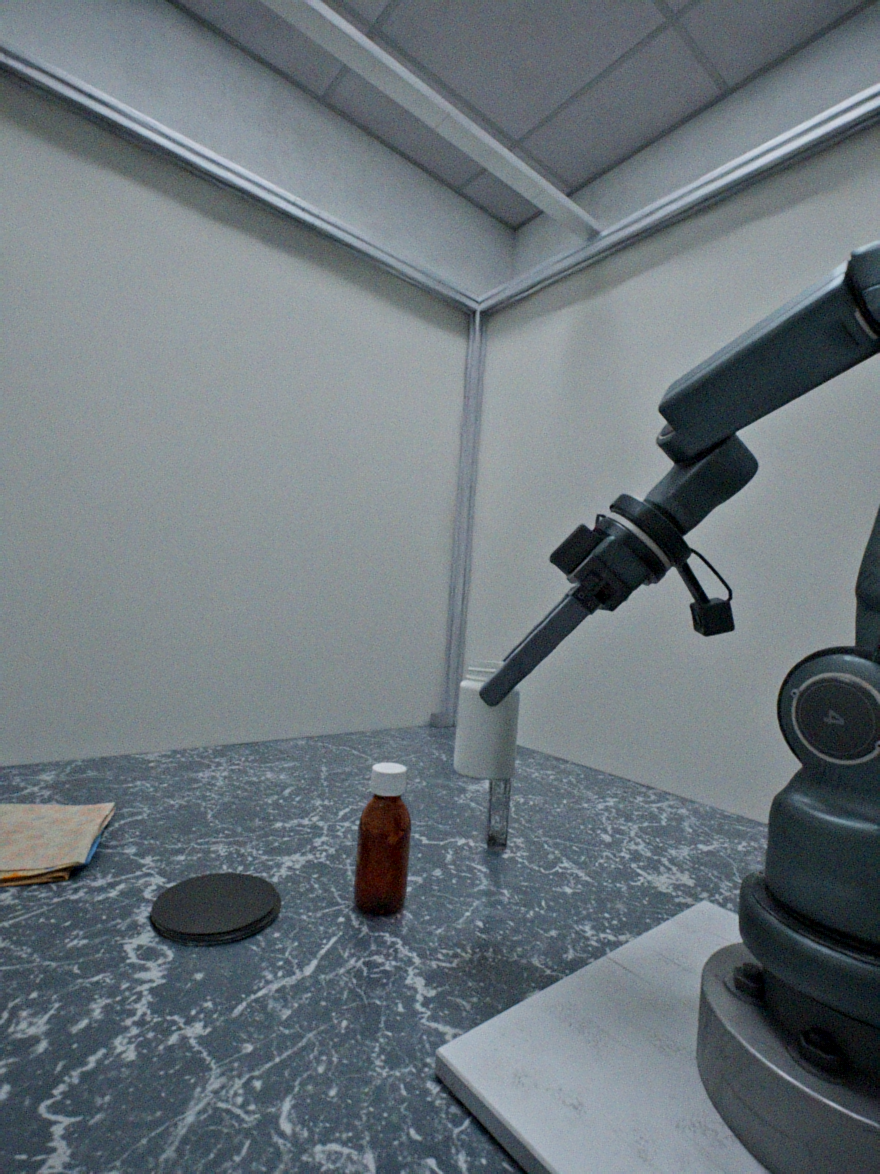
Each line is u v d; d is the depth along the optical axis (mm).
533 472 1140
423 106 787
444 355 1239
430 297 1210
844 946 269
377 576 1147
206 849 576
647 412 953
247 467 976
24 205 774
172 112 1674
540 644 410
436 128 822
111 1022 342
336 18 685
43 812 595
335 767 884
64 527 813
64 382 808
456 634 1243
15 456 776
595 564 404
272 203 961
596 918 499
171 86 1671
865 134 739
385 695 1167
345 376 1089
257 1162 264
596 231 1017
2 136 758
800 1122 254
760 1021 295
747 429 827
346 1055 330
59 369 804
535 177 910
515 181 912
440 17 1648
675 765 874
